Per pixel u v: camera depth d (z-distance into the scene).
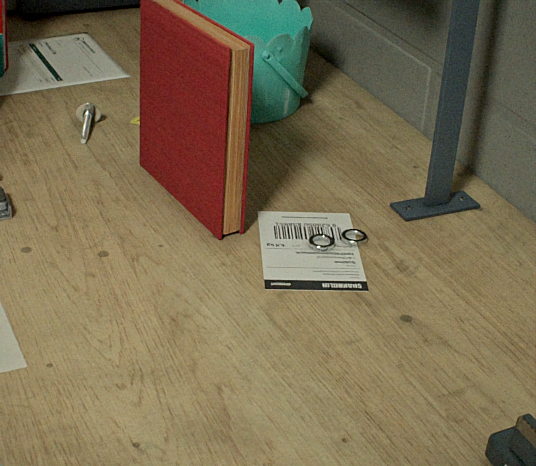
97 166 1.120
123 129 1.210
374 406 0.785
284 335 0.862
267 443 0.740
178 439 0.737
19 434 0.727
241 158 0.961
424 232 1.034
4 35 1.323
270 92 1.224
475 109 1.143
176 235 0.997
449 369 0.832
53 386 0.780
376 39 1.328
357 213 1.060
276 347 0.846
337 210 1.063
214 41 0.906
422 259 0.986
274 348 0.845
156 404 0.771
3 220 1.002
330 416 0.771
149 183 1.091
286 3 1.315
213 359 0.826
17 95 1.288
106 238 0.984
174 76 0.996
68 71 1.370
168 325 0.864
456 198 1.095
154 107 1.056
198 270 0.944
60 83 1.330
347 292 0.927
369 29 1.341
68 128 1.205
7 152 1.139
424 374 0.824
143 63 1.055
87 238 0.982
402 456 0.735
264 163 1.151
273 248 0.986
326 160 1.168
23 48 1.445
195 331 0.859
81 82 1.336
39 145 1.159
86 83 1.335
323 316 0.890
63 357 0.814
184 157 1.019
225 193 0.971
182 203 1.049
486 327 0.889
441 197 1.075
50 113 1.242
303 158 1.169
